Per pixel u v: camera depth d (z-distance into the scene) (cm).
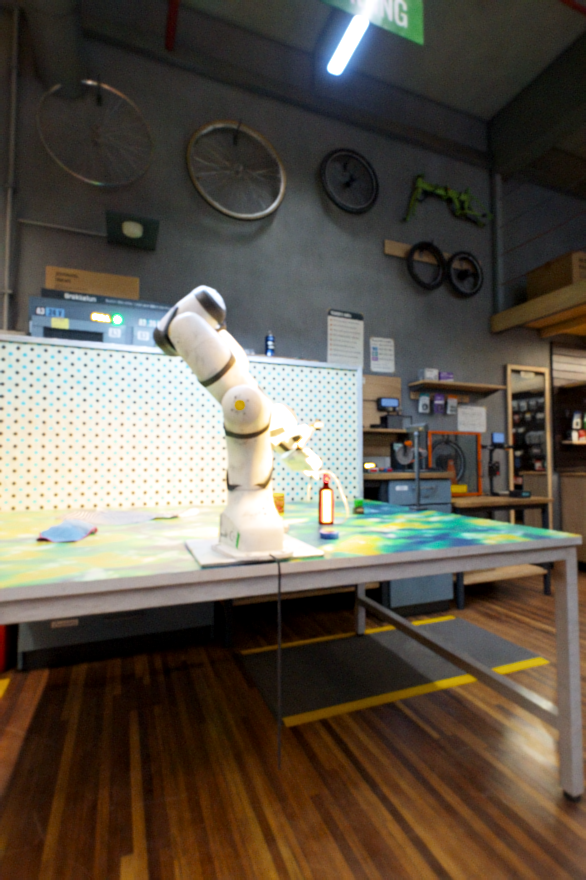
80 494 196.6
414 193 345.5
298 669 201.0
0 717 164.0
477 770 135.9
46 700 175.6
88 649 211.2
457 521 156.7
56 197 253.5
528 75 339.3
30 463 190.1
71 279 221.4
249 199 298.3
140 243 263.5
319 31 304.5
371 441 323.7
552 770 135.9
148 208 272.8
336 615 271.9
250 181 299.2
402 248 342.4
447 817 118.0
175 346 108.1
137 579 83.1
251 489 101.9
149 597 84.6
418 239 351.2
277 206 294.6
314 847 108.9
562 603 126.6
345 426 246.6
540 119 336.5
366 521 156.7
